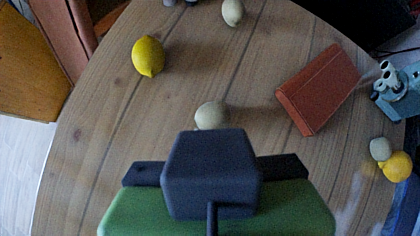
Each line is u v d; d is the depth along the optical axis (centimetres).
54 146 23.1
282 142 26.0
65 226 21.2
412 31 80.8
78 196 22.4
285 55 28.3
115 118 24.6
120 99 25.1
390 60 107.9
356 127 27.6
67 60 59.7
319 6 97.7
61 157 23.0
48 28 46.0
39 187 21.7
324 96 25.0
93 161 23.4
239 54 27.6
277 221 5.2
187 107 25.7
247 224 5.3
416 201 47.2
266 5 29.8
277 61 28.0
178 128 25.1
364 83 29.3
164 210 6.2
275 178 7.6
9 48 45.3
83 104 24.5
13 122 91.6
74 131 23.8
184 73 26.4
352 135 27.2
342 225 24.5
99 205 22.5
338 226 24.5
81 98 24.6
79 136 23.8
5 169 85.3
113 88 25.3
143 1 28.0
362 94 28.8
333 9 93.1
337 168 26.1
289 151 25.8
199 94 26.1
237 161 5.4
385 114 28.9
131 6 27.7
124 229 5.3
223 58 27.2
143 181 8.0
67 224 21.3
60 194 22.0
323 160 26.1
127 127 24.6
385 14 68.9
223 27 28.2
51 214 21.2
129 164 23.9
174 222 5.6
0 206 79.2
